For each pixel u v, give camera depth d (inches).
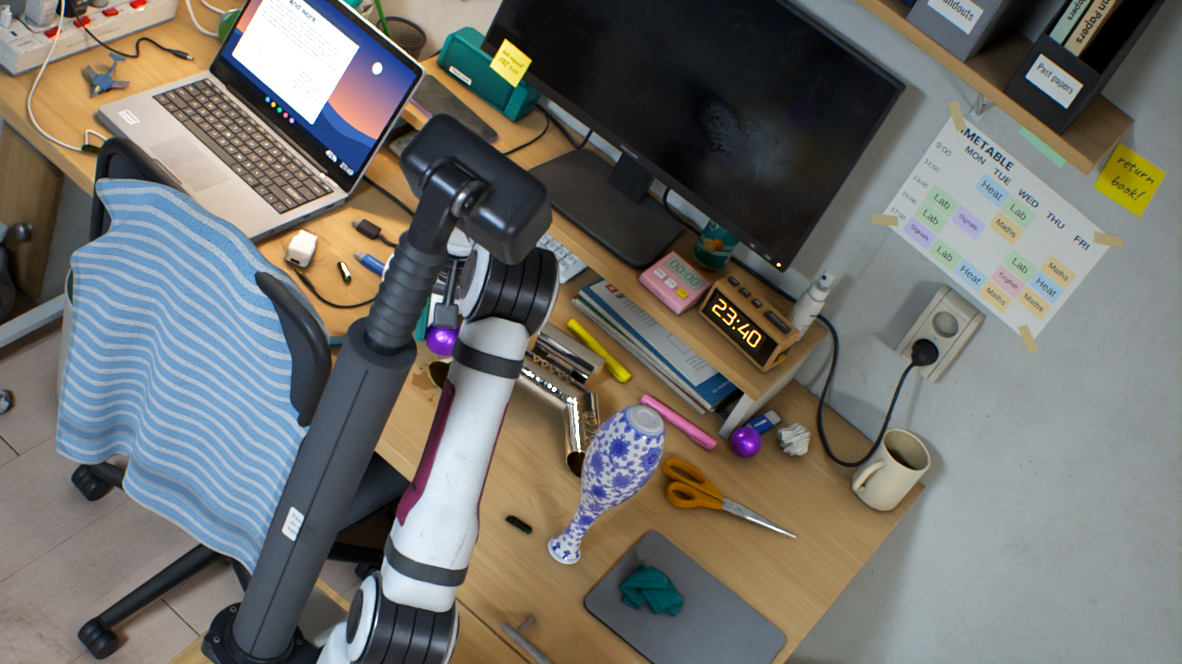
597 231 83.20
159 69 86.30
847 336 86.29
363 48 81.84
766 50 75.59
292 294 69.86
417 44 94.61
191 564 94.79
